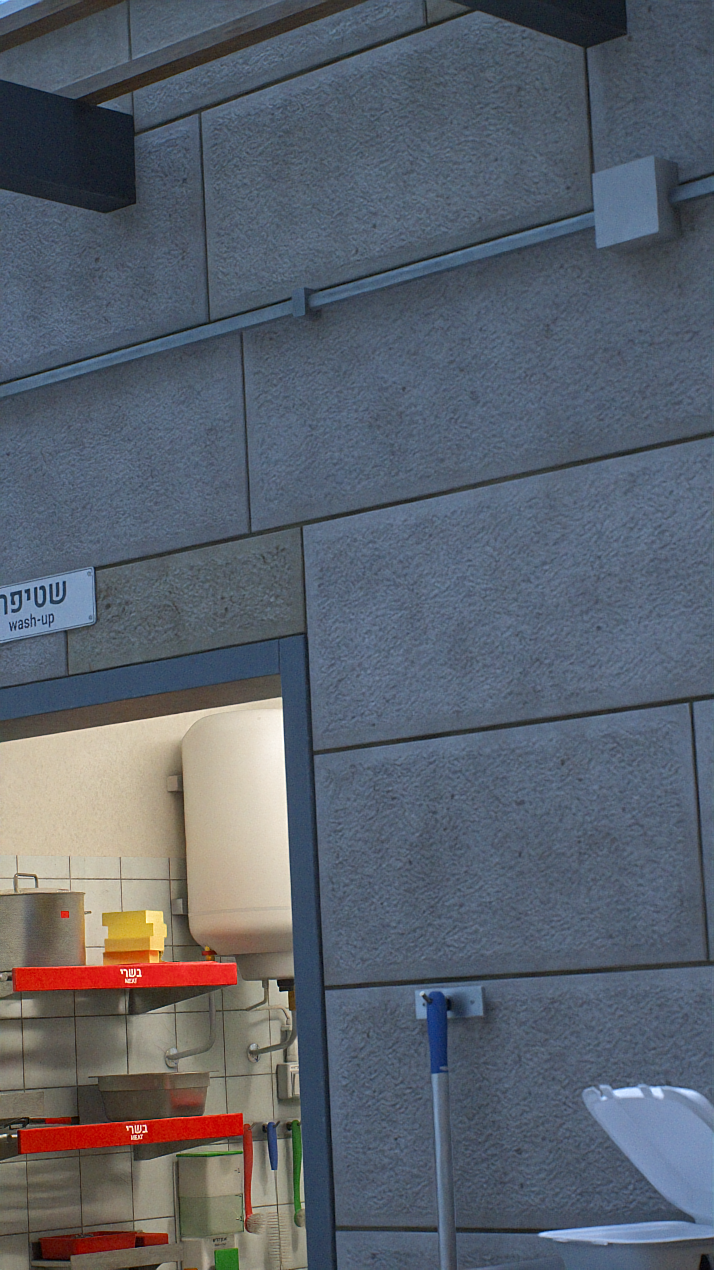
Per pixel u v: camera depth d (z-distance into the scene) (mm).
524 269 3793
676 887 3549
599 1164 3602
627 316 3667
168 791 6458
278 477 4085
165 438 4256
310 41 4102
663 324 3626
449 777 3820
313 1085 3946
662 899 3563
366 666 3939
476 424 3832
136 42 4364
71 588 4373
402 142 3962
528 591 3748
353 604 3964
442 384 3880
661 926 3561
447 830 3816
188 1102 6007
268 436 4105
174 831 6464
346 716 3959
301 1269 6574
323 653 3998
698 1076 3507
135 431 4303
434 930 3820
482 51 3871
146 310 4303
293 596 4047
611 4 3678
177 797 6485
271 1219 6487
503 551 3782
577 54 3755
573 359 3724
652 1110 3227
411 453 3910
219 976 6057
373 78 4010
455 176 3889
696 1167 3255
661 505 3607
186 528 4211
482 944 3760
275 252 4121
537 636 3732
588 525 3686
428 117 3932
